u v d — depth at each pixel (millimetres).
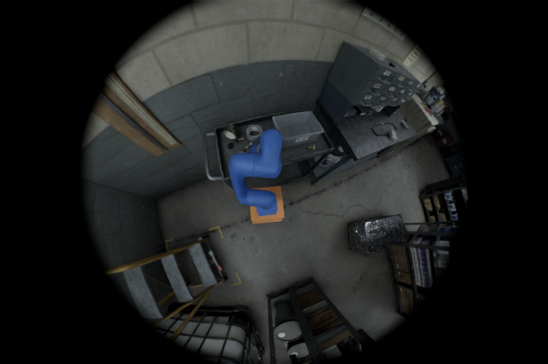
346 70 492
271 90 670
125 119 345
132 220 831
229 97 611
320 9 240
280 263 1248
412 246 881
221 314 889
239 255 1247
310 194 1530
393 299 1014
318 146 805
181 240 1224
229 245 1275
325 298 773
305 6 229
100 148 354
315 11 251
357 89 498
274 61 484
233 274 1164
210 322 690
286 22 296
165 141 646
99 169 440
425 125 841
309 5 225
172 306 812
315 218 1439
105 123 289
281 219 1402
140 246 804
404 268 978
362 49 383
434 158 2142
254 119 801
